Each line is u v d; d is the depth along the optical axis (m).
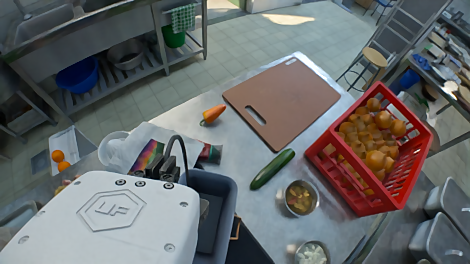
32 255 0.057
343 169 0.490
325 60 2.306
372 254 0.460
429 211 0.512
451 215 0.431
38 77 1.027
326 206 0.535
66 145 1.026
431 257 0.369
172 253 0.080
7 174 1.184
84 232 0.076
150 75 1.885
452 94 1.038
